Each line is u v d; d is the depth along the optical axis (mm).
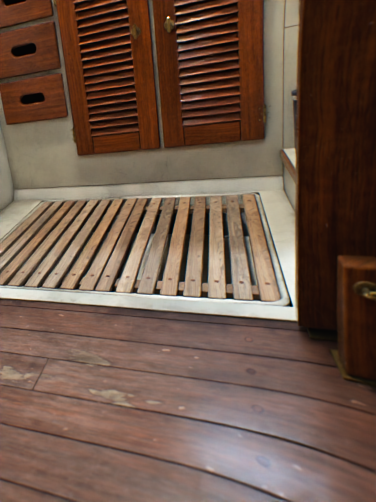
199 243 990
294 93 1080
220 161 1279
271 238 955
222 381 584
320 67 529
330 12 509
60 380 639
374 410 525
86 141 1406
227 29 1148
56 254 1066
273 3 1101
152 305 779
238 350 636
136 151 1368
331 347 616
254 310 714
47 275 988
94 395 599
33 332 769
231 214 1120
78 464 501
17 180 1583
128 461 494
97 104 1350
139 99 1294
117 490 465
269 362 603
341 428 504
